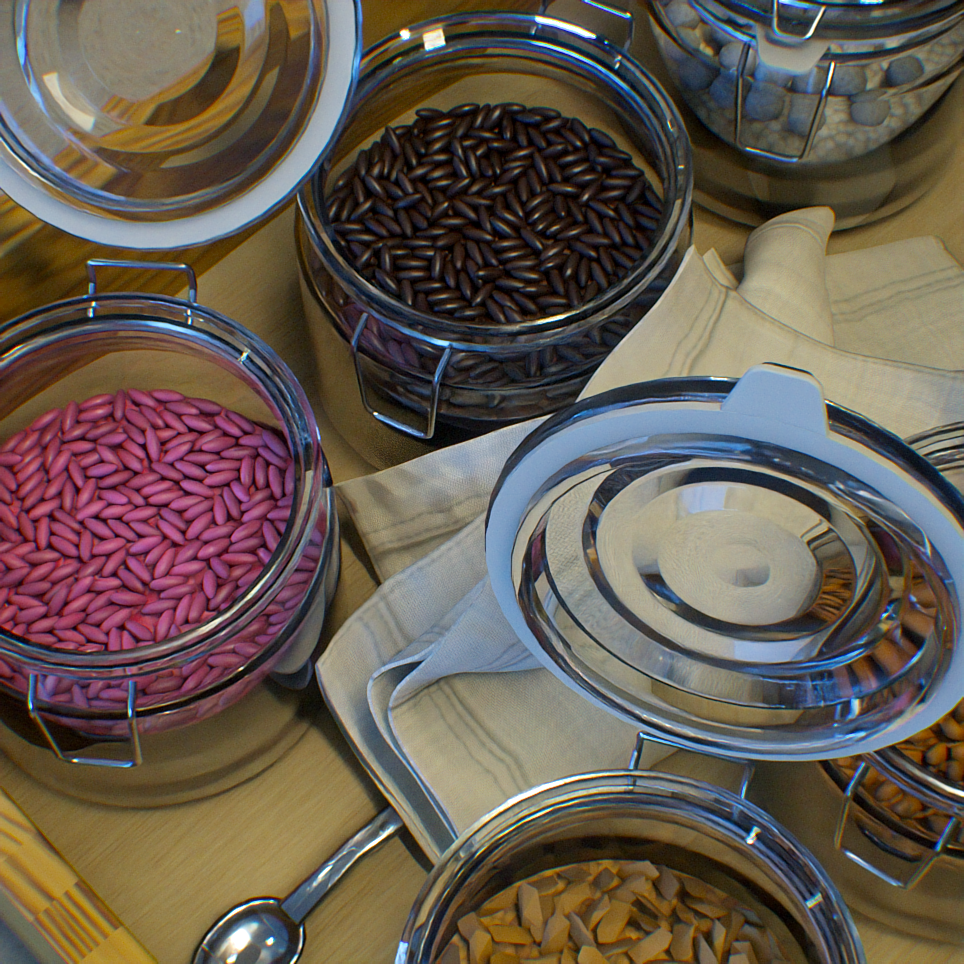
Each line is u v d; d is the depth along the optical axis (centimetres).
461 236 58.2
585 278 57.5
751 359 57.4
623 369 54.6
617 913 51.6
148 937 55.3
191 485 55.4
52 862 51.3
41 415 56.4
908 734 45.0
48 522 55.1
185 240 52.8
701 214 65.0
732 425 40.3
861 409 58.1
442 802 53.0
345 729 56.2
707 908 51.4
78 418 56.5
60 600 53.9
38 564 54.7
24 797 57.0
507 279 57.4
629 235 58.0
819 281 59.7
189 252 62.9
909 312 62.3
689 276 55.3
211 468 55.7
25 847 51.3
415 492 57.3
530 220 58.4
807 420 39.8
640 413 40.8
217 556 55.1
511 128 59.6
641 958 51.2
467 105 59.9
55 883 51.1
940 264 63.1
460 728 54.6
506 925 51.4
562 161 59.2
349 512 58.5
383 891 55.8
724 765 57.3
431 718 54.3
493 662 53.3
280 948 54.9
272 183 52.5
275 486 55.5
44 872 51.2
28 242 56.8
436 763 53.6
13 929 57.2
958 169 65.7
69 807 56.9
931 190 65.4
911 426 58.1
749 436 40.4
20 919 52.7
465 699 55.1
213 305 63.6
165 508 55.3
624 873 52.1
